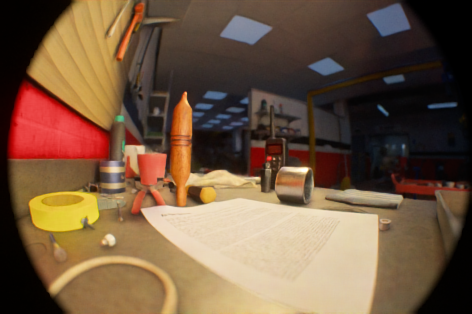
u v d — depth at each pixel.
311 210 0.268
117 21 0.297
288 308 0.067
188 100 5.316
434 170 3.776
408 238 0.102
